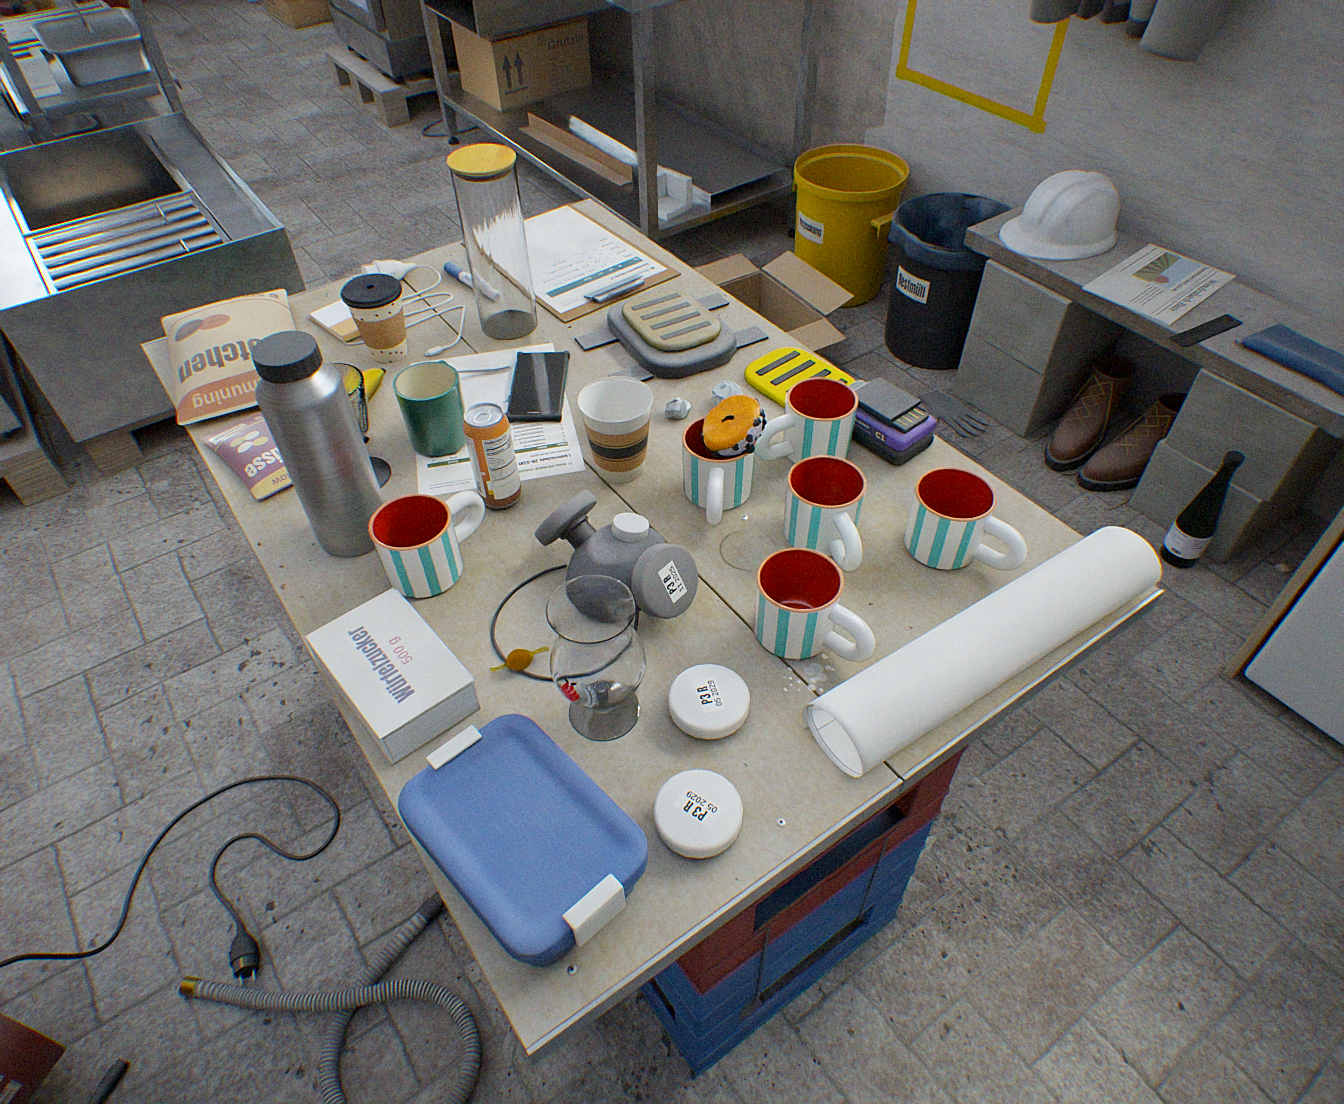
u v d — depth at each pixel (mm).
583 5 3142
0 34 2349
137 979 1444
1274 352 1783
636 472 1144
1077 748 1704
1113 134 2115
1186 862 1550
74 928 1502
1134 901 1505
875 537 1075
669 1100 1317
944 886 1527
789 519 1041
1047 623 909
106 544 2116
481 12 2959
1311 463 1887
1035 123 2263
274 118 3862
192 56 4415
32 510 2201
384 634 923
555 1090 1328
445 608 1010
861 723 825
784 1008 1400
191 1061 1362
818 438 1117
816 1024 1383
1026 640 897
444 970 1446
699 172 2916
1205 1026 1374
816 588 976
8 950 1479
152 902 1529
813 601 991
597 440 1093
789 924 1128
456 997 1396
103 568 2063
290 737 1748
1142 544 972
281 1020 1399
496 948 755
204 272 2086
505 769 800
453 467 1174
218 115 3895
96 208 2648
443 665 895
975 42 2301
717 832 795
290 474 986
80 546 2113
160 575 2046
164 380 1317
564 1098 1321
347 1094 1328
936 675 860
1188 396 1902
